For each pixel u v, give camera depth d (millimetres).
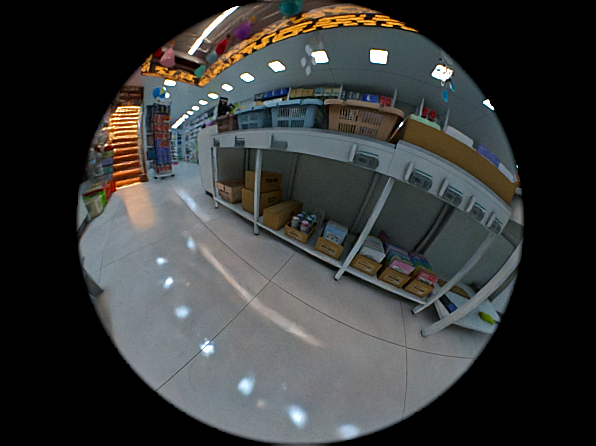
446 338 257
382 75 805
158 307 248
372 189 710
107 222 359
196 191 1357
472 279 439
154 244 474
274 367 237
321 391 180
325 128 529
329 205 937
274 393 164
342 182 819
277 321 383
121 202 632
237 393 138
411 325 381
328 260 595
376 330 379
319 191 934
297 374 227
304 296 507
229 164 1040
